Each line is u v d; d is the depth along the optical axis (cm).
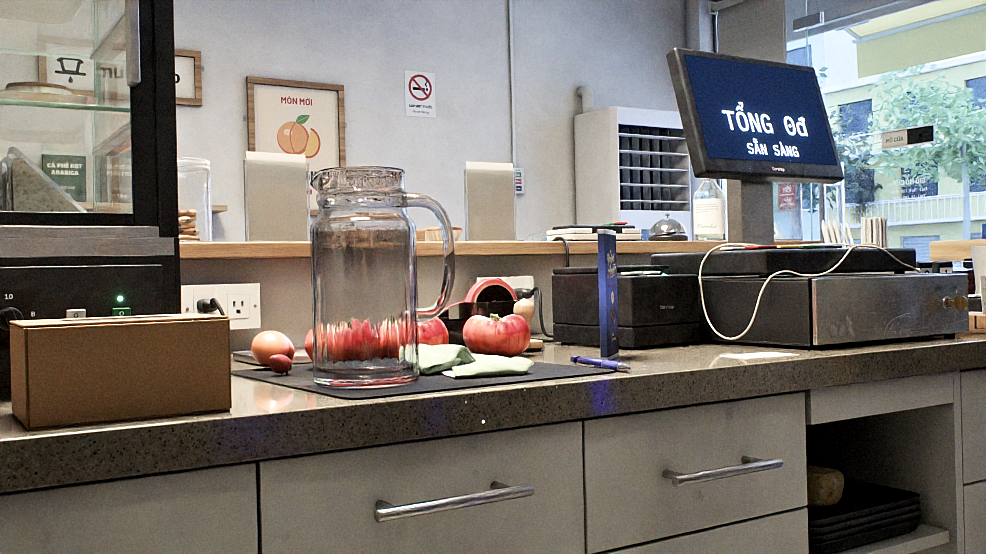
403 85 412.4
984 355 139.5
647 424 107.2
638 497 106.4
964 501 139.7
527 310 139.0
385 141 407.5
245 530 82.5
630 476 105.8
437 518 92.7
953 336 147.7
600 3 471.4
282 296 153.8
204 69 366.6
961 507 139.3
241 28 374.6
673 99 496.6
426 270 168.0
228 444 79.9
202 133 365.9
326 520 86.5
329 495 86.7
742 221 158.2
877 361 126.2
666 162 464.4
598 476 103.4
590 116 448.8
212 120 368.0
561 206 457.0
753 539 116.0
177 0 361.5
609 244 122.4
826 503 137.0
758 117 157.6
